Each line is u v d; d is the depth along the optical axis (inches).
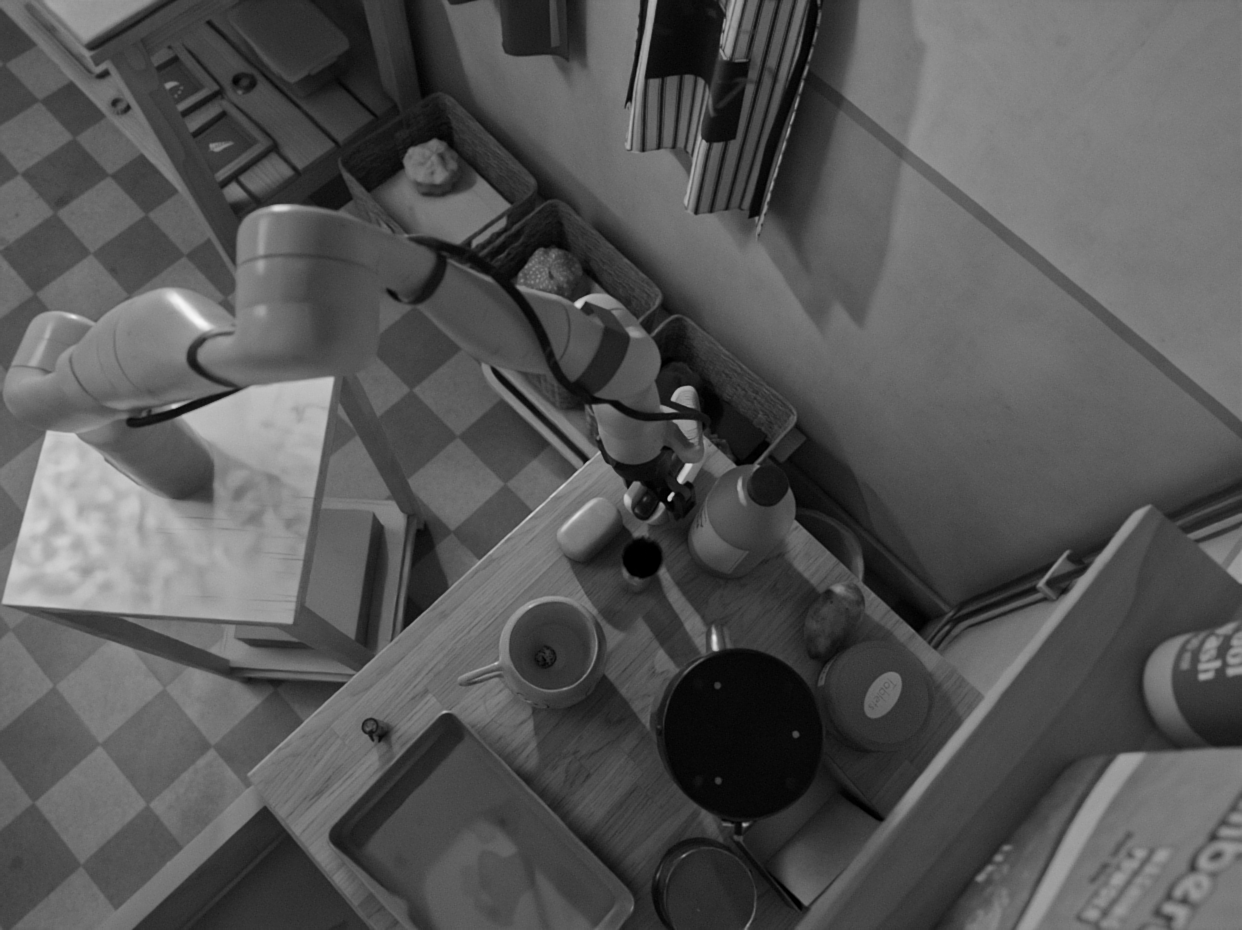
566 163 73.16
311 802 40.06
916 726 40.40
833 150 49.61
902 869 22.28
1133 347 43.53
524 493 82.33
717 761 33.62
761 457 66.00
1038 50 36.66
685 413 37.17
